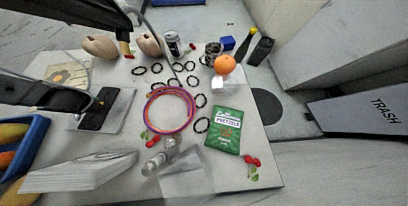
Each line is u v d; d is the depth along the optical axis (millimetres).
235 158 298
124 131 332
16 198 227
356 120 755
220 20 1845
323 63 775
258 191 284
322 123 969
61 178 181
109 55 428
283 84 1154
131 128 336
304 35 892
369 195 241
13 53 513
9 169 253
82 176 182
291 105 1121
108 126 325
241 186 270
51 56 483
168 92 380
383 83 845
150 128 321
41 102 209
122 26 93
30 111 359
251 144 314
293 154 555
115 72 439
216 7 2046
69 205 255
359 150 540
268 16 1396
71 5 65
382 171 334
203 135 326
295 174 356
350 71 774
